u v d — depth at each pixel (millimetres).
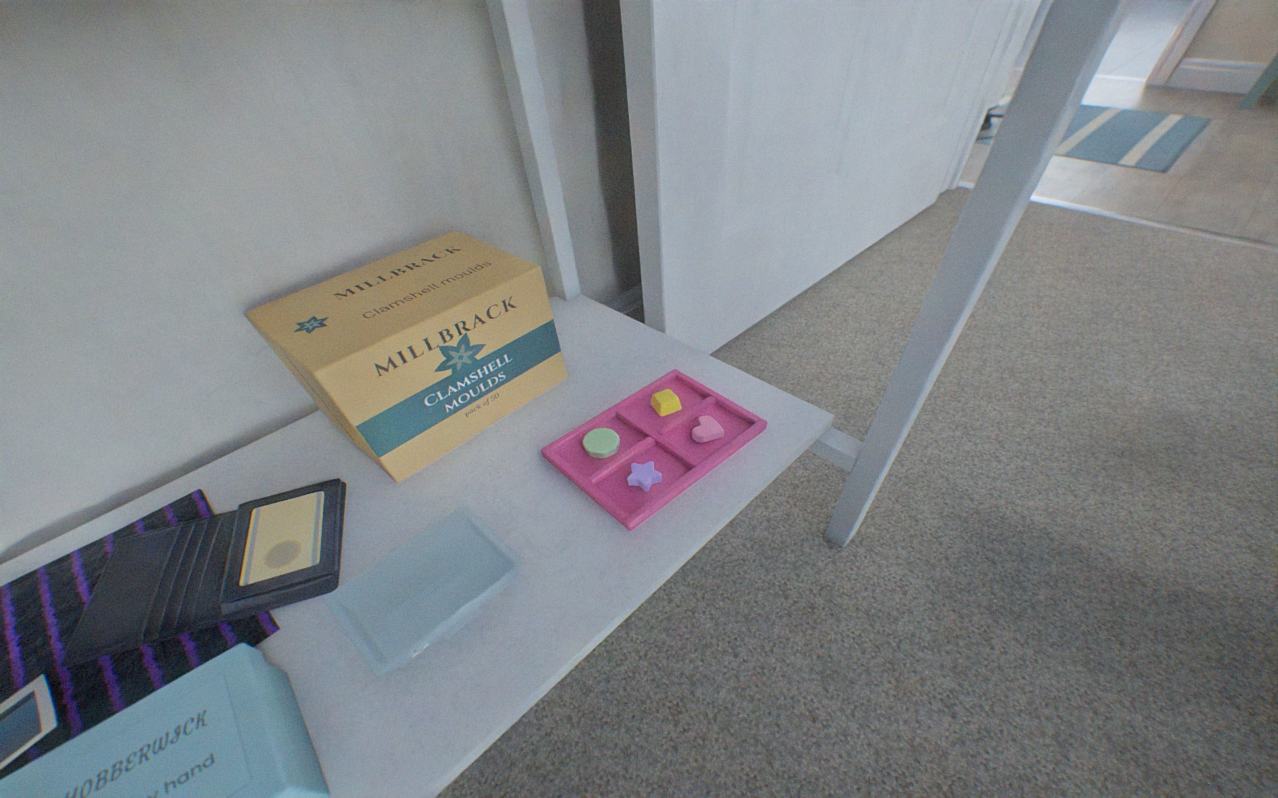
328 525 420
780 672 496
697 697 484
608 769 446
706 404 507
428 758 309
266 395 538
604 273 794
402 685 340
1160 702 464
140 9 349
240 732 278
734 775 439
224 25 380
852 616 533
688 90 525
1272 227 1097
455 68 502
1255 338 831
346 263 525
